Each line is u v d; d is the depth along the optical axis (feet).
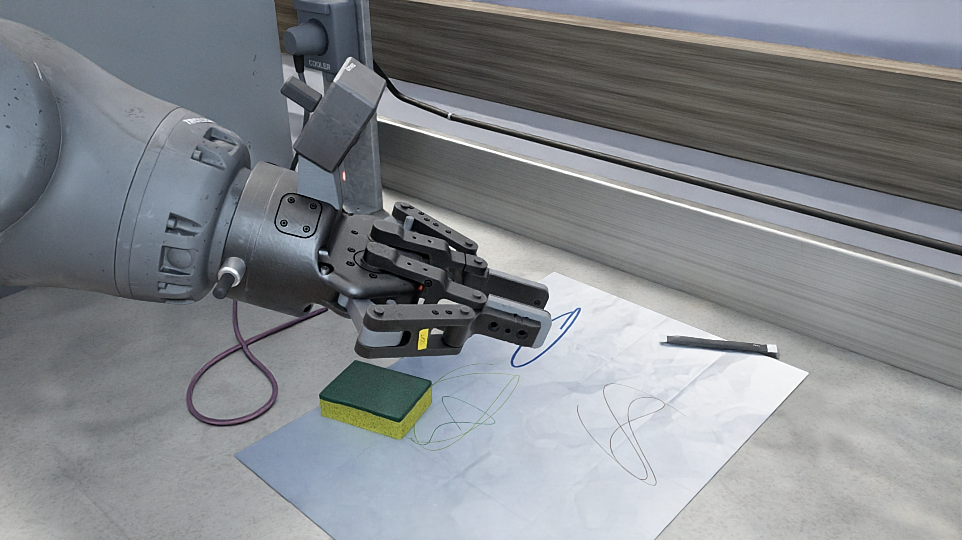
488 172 3.242
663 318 2.662
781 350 2.492
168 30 3.396
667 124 2.803
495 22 3.141
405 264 1.343
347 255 1.344
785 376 2.365
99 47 3.199
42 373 2.407
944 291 2.234
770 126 2.559
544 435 2.133
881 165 2.378
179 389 2.331
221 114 3.717
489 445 2.099
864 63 2.317
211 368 2.425
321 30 3.065
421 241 1.429
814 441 2.109
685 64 2.674
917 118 2.266
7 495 1.950
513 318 1.374
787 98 2.490
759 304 2.639
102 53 3.215
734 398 2.272
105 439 2.134
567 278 2.915
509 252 3.113
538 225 3.167
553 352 2.486
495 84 3.259
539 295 1.474
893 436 2.125
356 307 1.265
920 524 1.847
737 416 2.199
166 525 1.859
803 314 2.547
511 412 2.221
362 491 1.951
